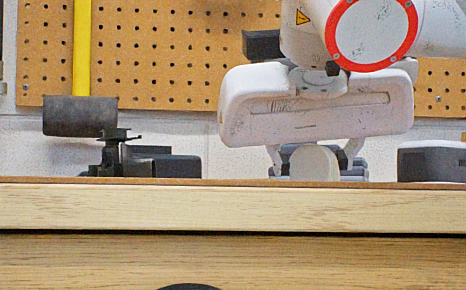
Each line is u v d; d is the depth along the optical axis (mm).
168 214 846
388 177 1544
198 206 850
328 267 907
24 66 1456
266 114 1040
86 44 1430
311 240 907
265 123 1045
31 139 1474
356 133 1069
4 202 828
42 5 1466
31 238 873
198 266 891
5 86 1425
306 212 862
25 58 1463
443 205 880
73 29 1470
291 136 1059
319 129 1059
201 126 1510
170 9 1492
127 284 882
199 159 1268
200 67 1491
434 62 1542
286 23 994
